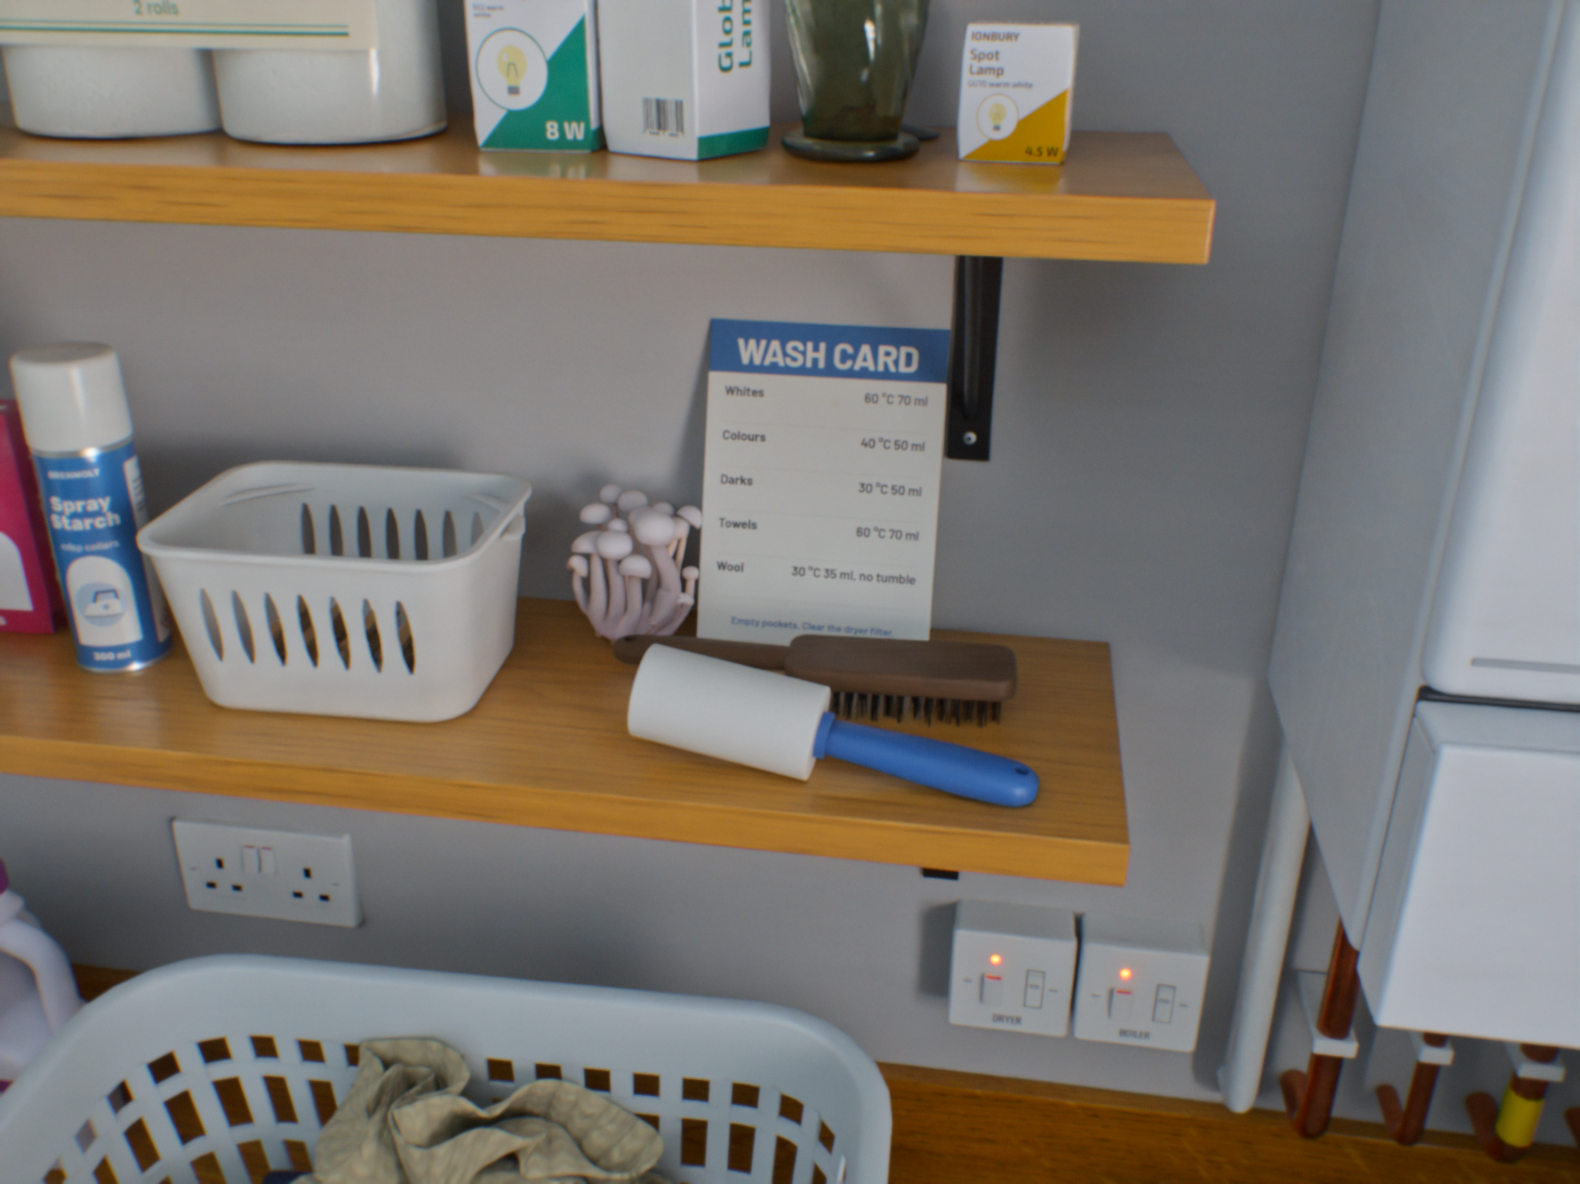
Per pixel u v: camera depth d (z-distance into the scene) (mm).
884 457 875
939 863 739
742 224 618
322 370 938
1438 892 590
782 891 1053
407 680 802
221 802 1104
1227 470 867
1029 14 780
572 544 961
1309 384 838
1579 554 552
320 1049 1172
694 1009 896
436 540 903
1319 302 818
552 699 849
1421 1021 617
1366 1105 1047
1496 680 579
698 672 756
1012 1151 1096
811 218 612
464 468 951
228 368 948
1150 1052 1059
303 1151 1106
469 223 637
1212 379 846
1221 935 1007
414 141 730
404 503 898
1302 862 972
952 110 807
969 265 680
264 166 647
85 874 1159
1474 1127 1006
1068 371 858
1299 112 778
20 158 664
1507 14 544
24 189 665
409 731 813
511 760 785
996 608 930
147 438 980
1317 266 810
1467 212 575
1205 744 947
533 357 910
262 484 901
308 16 675
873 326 865
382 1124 883
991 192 597
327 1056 939
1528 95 515
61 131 717
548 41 672
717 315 879
